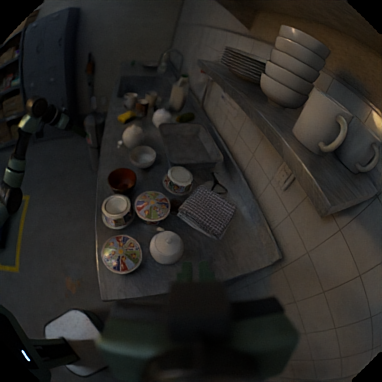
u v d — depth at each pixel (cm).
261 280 74.3
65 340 64.1
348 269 35.5
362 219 32.8
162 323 9.0
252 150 76.4
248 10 51.8
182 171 75.0
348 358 22.4
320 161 25.0
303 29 36.1
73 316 77.6
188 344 7.0
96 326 79.1
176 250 51.3
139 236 60.7
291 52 23.9
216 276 57.9
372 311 23.3
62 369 57.3
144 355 6.3
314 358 37.0
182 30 146.9
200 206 65.7
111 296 45.9
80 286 111.1
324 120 21.5
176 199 73.9
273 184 66.2
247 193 78.1
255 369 5.1
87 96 209.2
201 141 101.8
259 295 75.2
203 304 7.8
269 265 66.0
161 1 130.4
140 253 51.9
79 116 228.0
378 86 21.4
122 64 180.6
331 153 29.1
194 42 121.3
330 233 42.9
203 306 7.7
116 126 95.4
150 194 64.8
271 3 33.2
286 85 28.9
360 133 22.6
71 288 107.3
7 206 35.3
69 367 51.4
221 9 76.2
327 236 43.9
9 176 36.0
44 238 122.9
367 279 28.6
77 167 179.2
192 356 5.6
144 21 150.0
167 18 154.2
